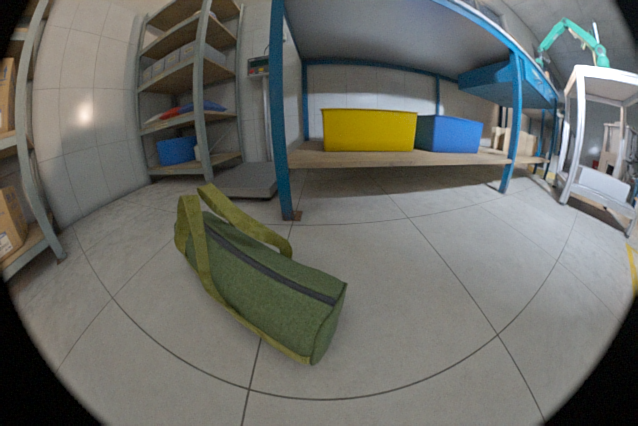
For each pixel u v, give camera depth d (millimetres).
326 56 845
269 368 84
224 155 975
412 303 172
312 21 475
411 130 511
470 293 144
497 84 444
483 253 215
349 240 360
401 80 948
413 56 715
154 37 490
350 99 1004
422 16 346
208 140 1079
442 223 370
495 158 428
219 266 144
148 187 662
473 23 255
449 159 406
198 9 518
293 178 854
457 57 561
